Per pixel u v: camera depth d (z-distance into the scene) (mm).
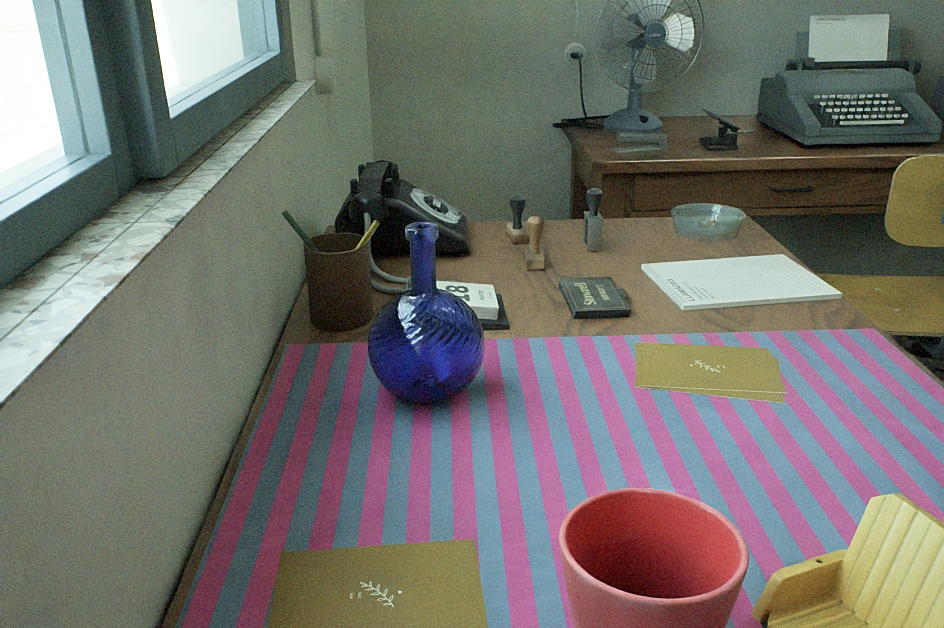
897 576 525
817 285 1090
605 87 2394
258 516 671
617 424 792
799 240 2602
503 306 1047
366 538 643
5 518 394
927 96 2431
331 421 806
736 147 1991
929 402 820
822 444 754
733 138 1986
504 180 2498
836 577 566
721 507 672
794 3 2315
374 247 1224
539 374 888
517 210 1284
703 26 2130
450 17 2305
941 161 1484
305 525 659
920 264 2647
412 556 621
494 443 765
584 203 2430
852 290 1872
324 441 773
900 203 1530
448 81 2375
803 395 837
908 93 2074
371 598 582
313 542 640
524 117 2423
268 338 974
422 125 2424
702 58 2369
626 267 1186
